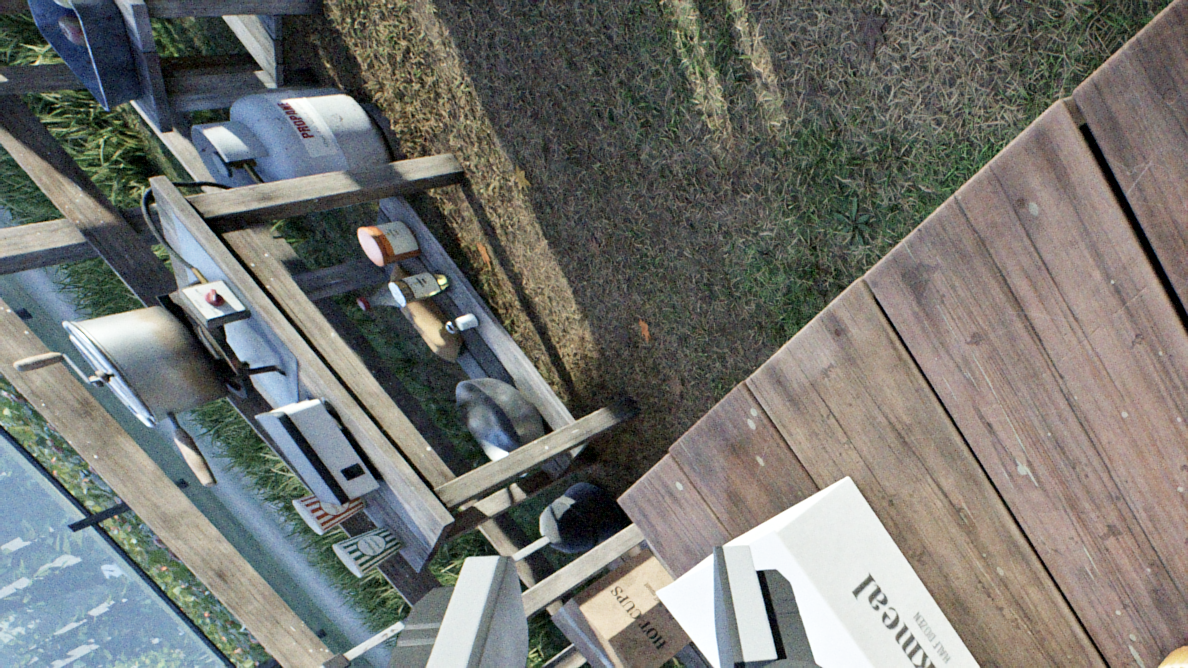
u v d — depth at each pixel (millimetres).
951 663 489
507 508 2345
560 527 2545
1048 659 462
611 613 2176
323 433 1724
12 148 2417
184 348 1664
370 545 2014
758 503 549
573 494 2624
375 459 1781
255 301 1634
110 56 1774
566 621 2263
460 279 2031
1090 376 334
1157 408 325
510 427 2317
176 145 2710
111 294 5002
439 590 116
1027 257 319
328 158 1983
